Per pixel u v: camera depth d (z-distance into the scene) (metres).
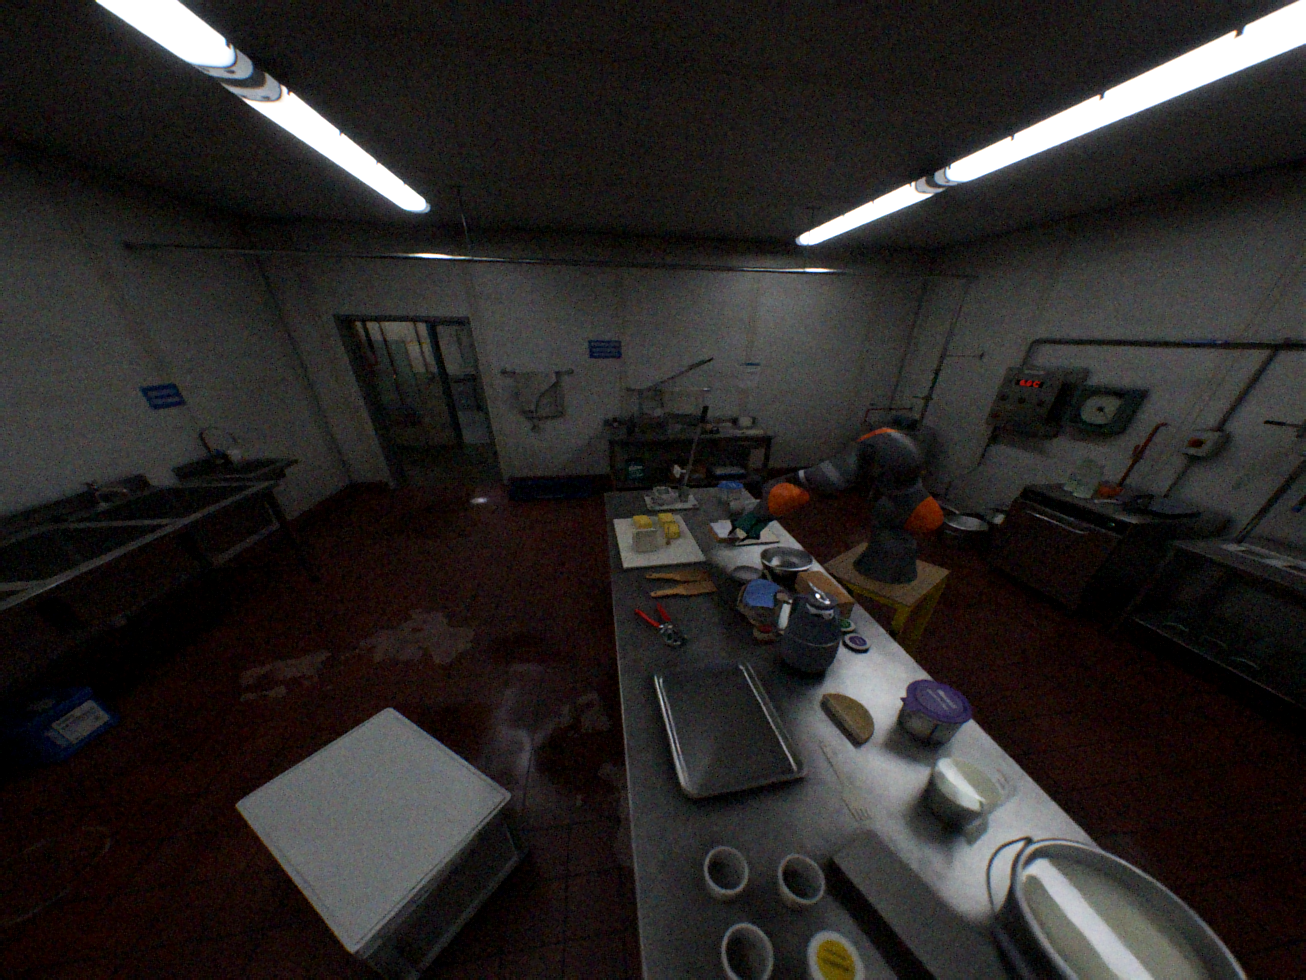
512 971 1.109
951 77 1.388
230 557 2.908
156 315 2.534
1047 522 2.566
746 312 4.095
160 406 2.515
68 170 2.151
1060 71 1.350
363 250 3.410
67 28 1.214
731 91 1.484
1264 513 2.003
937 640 2.346
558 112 1.640
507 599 2.658
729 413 4.608
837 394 4.684
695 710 1.040
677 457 4.787
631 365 4.190
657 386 4.337
